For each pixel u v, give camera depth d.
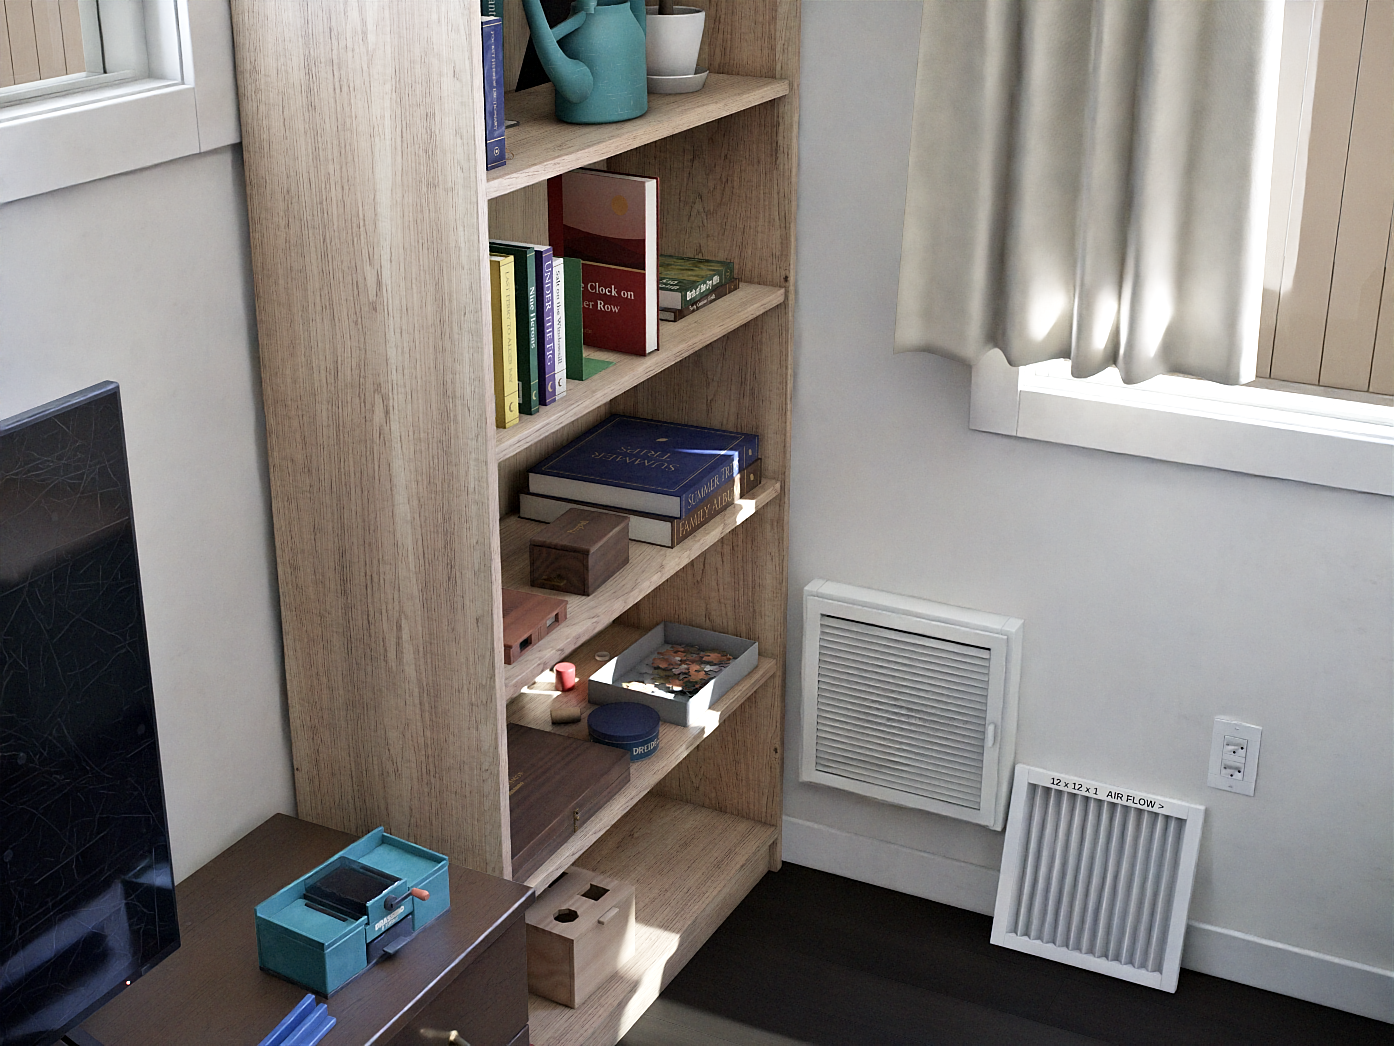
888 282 2.886
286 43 2.148
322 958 2.096
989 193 2.645
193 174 2.189
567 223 2.579
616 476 2.817
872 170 2.839
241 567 2.388
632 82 2.469
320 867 2.214
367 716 2.432
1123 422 2.774
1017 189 2.660
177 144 2.134
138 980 2.147
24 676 1.815
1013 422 2.851
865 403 2.970
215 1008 2.100
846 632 3.055
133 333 2.146
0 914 1.840
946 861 3.164
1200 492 2.772
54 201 2.007
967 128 2.632
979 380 2.854
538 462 2.950
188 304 2.219
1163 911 2.964
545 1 2.712
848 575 3.085
